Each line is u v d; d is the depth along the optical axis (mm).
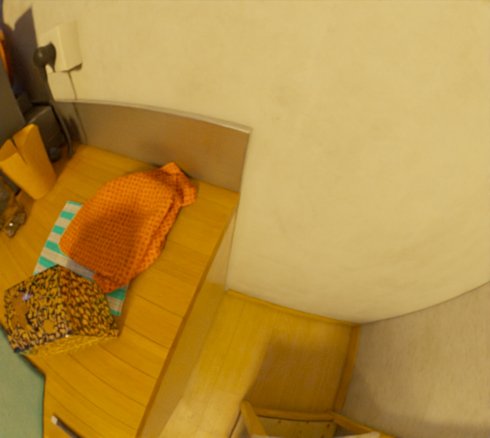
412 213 246
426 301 474
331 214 313
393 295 495
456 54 73
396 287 448
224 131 236
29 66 185
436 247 277
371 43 114
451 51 75
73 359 135
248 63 172
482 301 272
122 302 197
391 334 640
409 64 112
